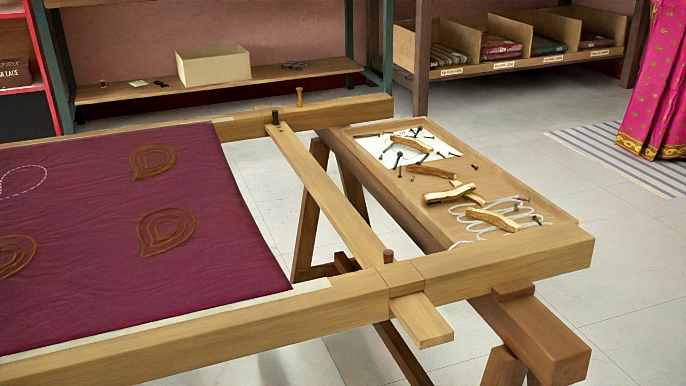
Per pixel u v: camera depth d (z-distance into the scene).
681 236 1.873
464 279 0.688
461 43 3.031
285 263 1.783
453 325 1.514
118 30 2.843
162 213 0.835
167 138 1.073
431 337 0.605
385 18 2.682
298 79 3.261
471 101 3.104
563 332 0.649
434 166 1.025
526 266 0.715
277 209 2.088
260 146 2.612
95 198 0.880
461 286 0.691
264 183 2.278
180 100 3.086
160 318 0.611
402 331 1.497
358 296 0.643
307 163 1.000
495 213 0.848
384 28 2.712
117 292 0.660
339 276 0.674
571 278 1.685
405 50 2.983
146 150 1.030
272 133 1.129
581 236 0.740
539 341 0.637
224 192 0.900
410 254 1.813
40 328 0.604
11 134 2.632
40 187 0.914
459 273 0.681
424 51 2.707
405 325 0.631
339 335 1.489
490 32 3.286
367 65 3.335
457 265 0.689
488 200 0.909
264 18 3.058
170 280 0.679
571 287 1.647
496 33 3.234
